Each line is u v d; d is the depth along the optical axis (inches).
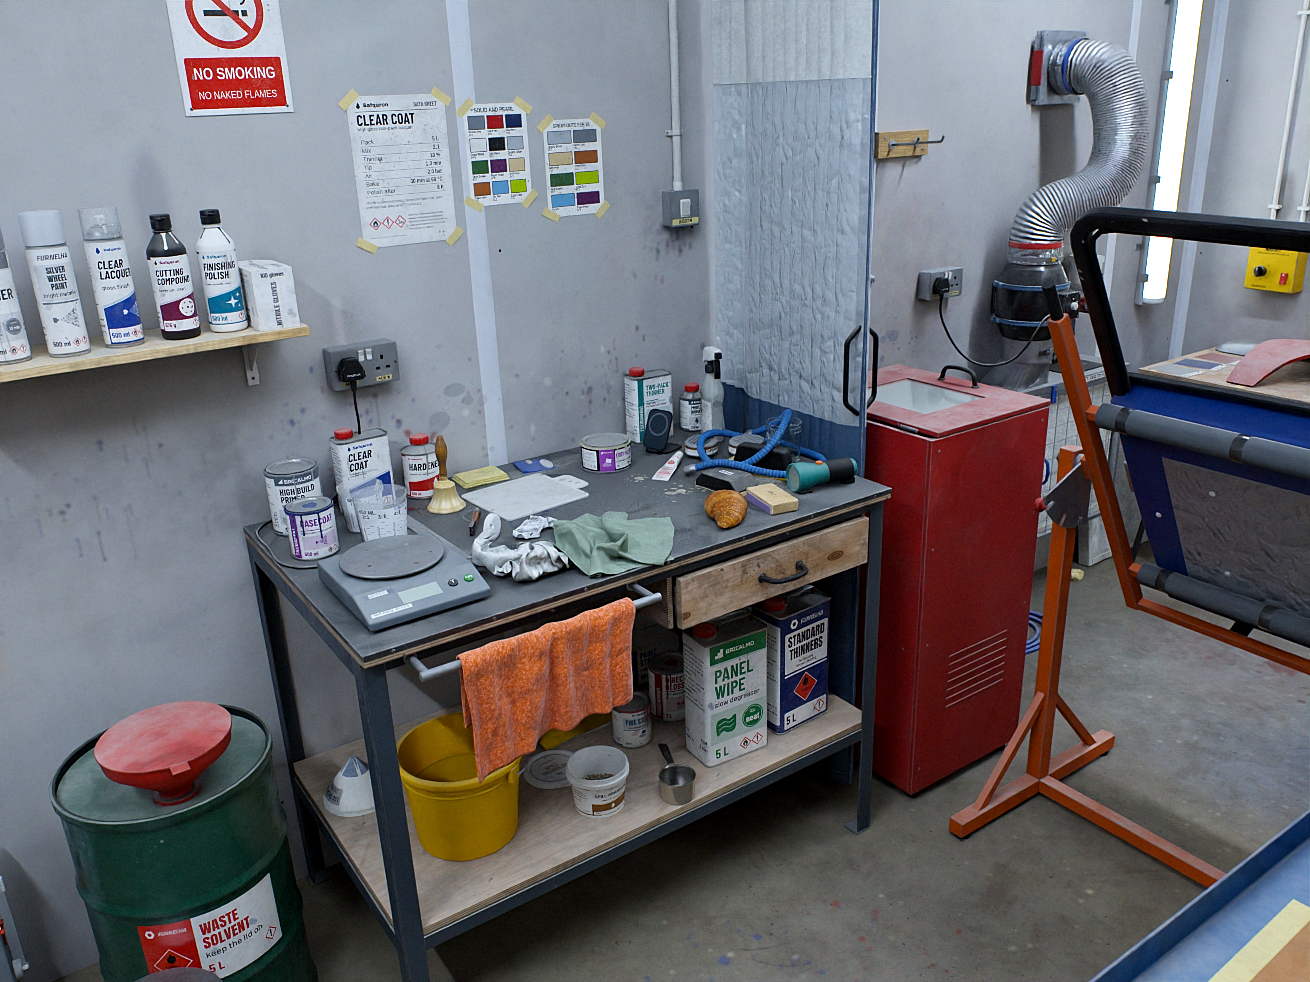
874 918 91.85
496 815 81.38
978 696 107.92
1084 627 139.41
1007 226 131.80
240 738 80.09
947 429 93.75
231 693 90.41
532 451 101.12
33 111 71.26
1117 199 123.91
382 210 86.65
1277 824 101.31
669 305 105.66
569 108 93.75
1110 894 93.46
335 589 72.75
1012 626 108.03
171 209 77.74
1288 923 40.97
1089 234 76.98
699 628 89.69
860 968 86.65
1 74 69.69
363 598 69.63
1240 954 39.62
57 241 68.62
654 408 103.65
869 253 89.22
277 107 79.90
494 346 95.81
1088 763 111.59
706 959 88.16
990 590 104.06
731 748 92.82
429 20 84.72
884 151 115.55
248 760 77.33
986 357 136.33
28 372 68.40
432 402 93.84
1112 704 121.98
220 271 75.02
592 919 92.94
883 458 98.22
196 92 76.50
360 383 87.67
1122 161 122.73
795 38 89.58
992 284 132.25
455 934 77.02
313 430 88.36
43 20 70.20
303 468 84.32
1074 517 95.11
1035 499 104.29
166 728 72.50
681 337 107.58
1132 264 149.43
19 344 69.36
